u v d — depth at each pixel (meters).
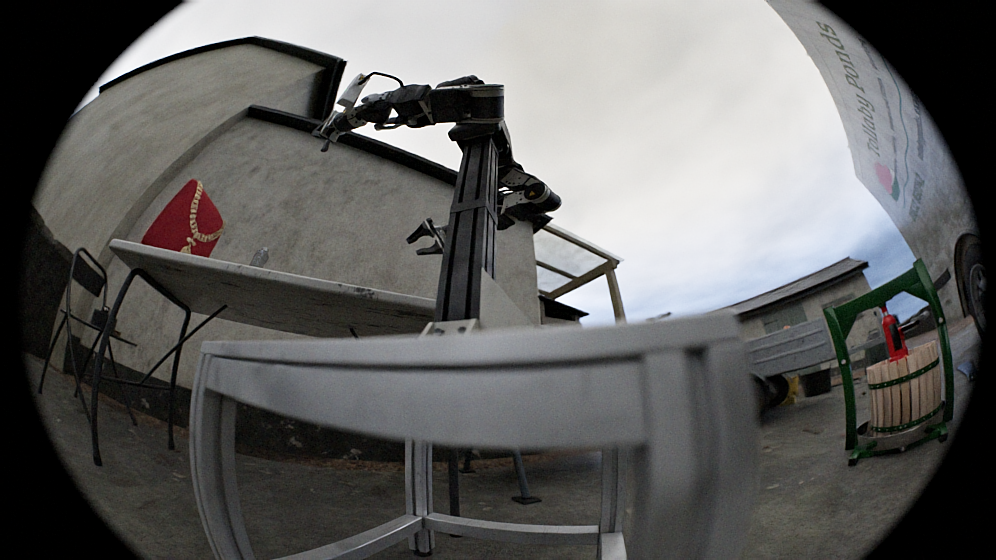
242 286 0.530
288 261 1.478
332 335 0.967
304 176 1.763
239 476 0.510
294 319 0.782
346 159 2.030
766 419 1.480
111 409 0.350
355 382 0.117
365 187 1.998
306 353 0.132
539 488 0.890
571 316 2.551
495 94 0.344
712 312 0.088
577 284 3.592
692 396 0.077
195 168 1.243
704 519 0.055
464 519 0.394
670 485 0.063
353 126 0.424
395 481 0.903
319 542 0.302
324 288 0.573
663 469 0.067
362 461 1.168
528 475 1.105
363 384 0.115
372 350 0.121
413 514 0.397
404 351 0.116
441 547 0.391
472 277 0.377
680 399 0.078
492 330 0.321
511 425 0.091
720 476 0.059
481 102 0.356
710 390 0.079
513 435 0.089
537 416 0.090
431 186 2.337
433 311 0.691
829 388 1.633
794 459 0.527
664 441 0.072
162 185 1.019
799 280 4.967
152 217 0.961
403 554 0.334
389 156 2.224
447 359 0.108
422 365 0.111
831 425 0.671
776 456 0.641
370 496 0.680
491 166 0.519
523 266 2.393
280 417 1.087
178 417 0.740
